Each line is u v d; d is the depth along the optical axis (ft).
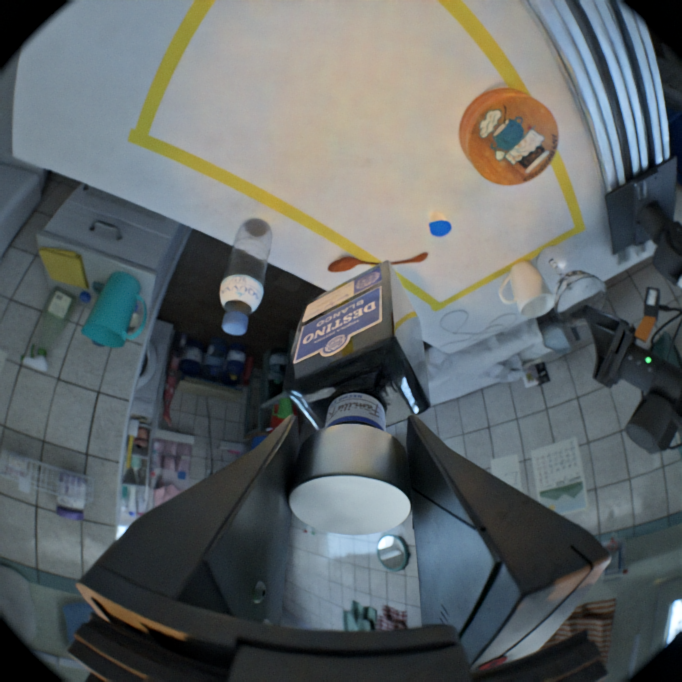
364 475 0.238
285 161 1.161
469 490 0.177
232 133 0.993
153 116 0.818
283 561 0.239
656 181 0.787
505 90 0.753
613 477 2.385
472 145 0.956
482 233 1.570
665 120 0.493
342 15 0.569
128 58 0.532
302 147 1.102
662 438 0.635
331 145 1.102
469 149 0.976
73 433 1.902
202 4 0.437
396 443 0.295
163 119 0.847
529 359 3.451
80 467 1.824
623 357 0.890
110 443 2.146
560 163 1.053
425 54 0.704
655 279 2.410
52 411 1.809
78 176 0.937
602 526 2.232
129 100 0.707
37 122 0.554
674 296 2.135
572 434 3.084
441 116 0.954
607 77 0.502
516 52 0.611
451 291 2.093
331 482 0.244
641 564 1.514
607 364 0.970
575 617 1.618
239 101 0.861
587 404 3.026
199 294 6.386
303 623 5.784
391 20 0.583
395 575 4.482
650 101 0.462
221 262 5.528
